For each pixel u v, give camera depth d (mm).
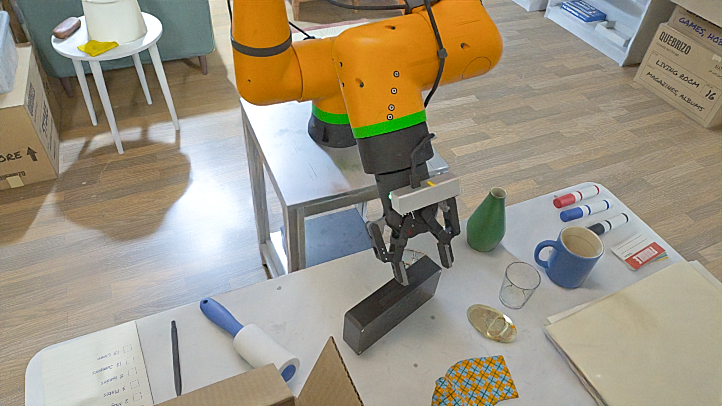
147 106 2539
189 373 760
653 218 2159
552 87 2932
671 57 2796
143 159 2236
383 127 623
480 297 898
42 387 726
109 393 720
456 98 2771
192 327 818
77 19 2058
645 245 1005
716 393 745
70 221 1939
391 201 628
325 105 1153
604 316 839
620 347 797
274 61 997
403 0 698
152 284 1751
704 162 2488
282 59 1008
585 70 3119
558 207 1075
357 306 767
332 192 1104
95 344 775
